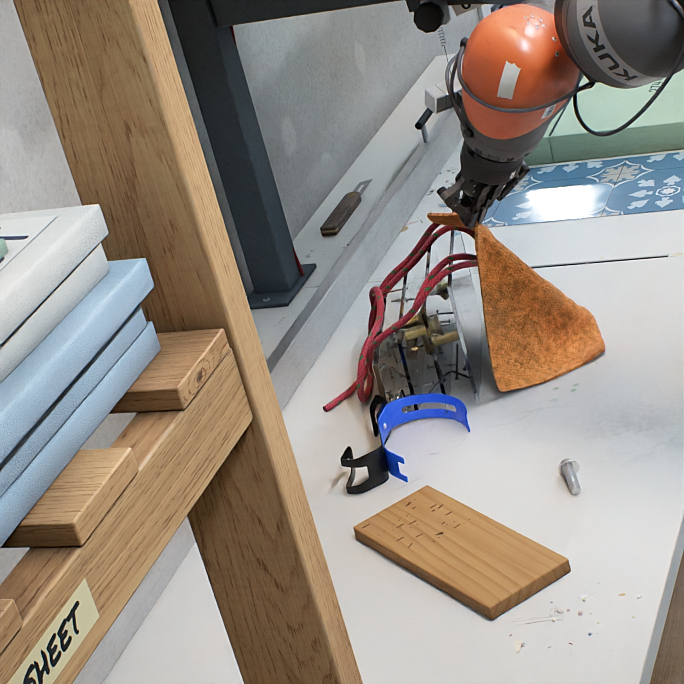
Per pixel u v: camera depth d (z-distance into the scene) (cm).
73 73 121.1
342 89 323.6
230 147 262.3
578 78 196.1
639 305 240.6
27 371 109.9
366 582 194.8
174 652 191.4
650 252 255.2
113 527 110.9
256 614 140.9
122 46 118.9
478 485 207.9
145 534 114.6
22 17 120.2
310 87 309.6
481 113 197.5
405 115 337.8
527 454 211.7
